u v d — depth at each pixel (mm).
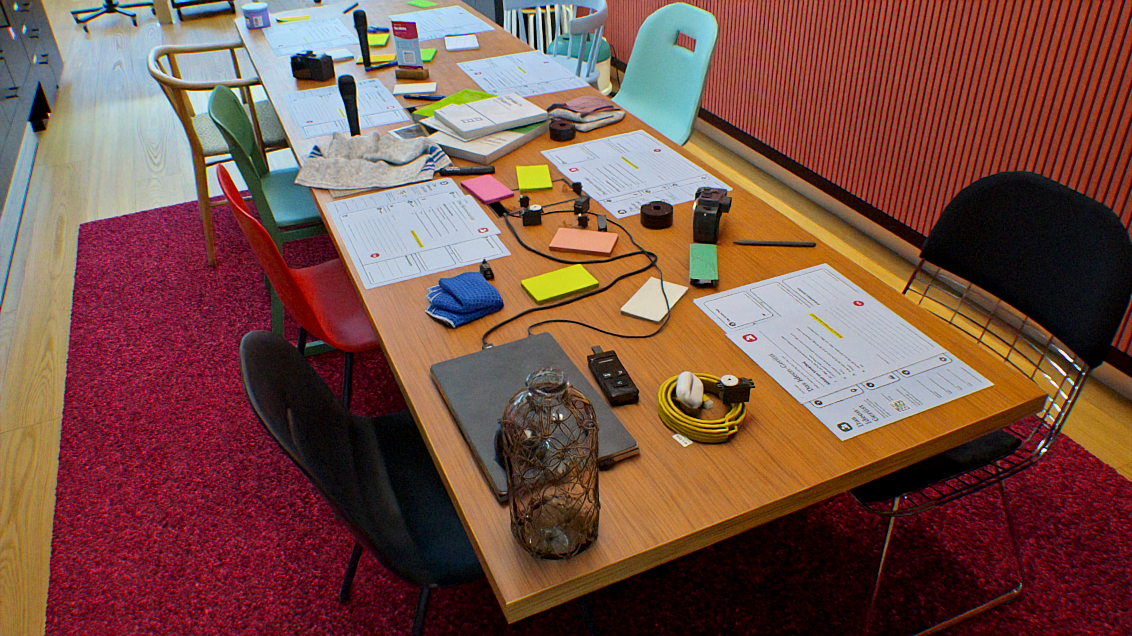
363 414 2463
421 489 1591
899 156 2845
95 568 2013
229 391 2575
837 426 1252
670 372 1377
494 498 1158
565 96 2499
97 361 2731
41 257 3372
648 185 1964
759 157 3800
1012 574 1902
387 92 2585
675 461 1205
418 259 1716
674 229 1784
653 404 1312
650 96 3111
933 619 1817
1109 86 2116
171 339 2814
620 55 4534
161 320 2926
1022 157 2400
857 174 3060
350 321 2064
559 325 1502
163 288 3102
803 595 1879
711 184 1959
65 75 5445
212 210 3628
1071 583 1872
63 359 2773
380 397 2525
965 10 2449
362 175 2035
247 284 3107
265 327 2864
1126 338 2243
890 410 1277
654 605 1877
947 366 1361
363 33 2735
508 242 1764
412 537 1485
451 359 1394
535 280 1610
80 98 5035
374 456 1638
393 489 1588
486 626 1842
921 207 2819
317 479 1192
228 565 2013
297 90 2642
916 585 1887
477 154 2096
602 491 1162
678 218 1825
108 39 6150
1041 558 1932
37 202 3815
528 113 2246
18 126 3633
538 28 3738
